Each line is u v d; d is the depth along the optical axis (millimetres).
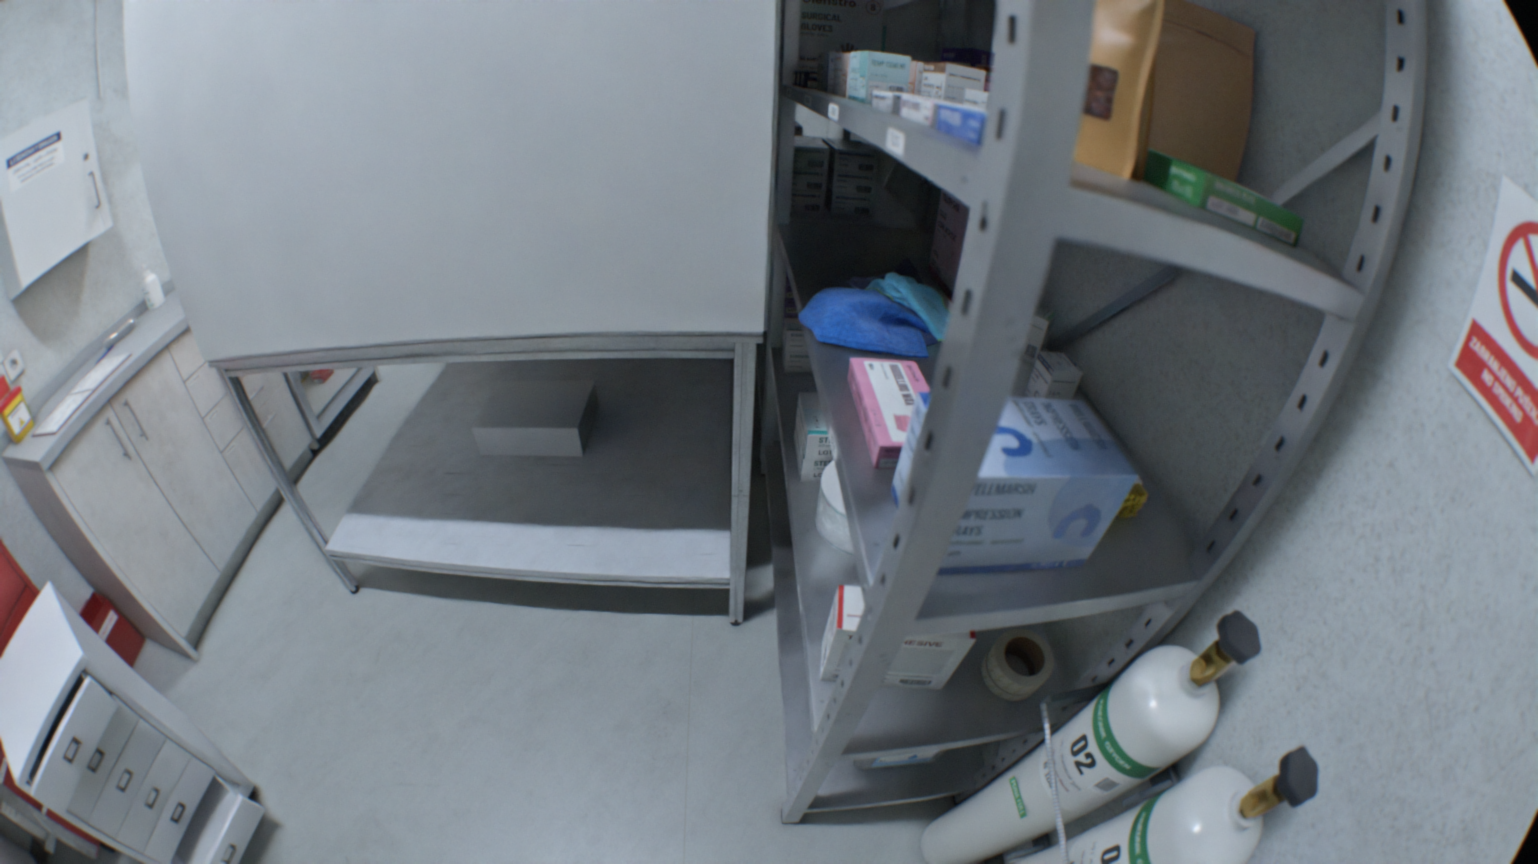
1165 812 340
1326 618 285
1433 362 165
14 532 587
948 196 962
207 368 1256
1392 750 146
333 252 739
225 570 1364
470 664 1295
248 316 798
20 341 614
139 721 542
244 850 658
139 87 434
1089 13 157
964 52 903
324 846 810
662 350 905
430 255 761
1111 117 290
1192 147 381
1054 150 203
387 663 1261
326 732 1058
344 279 773
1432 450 170
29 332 654
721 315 844
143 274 1149
